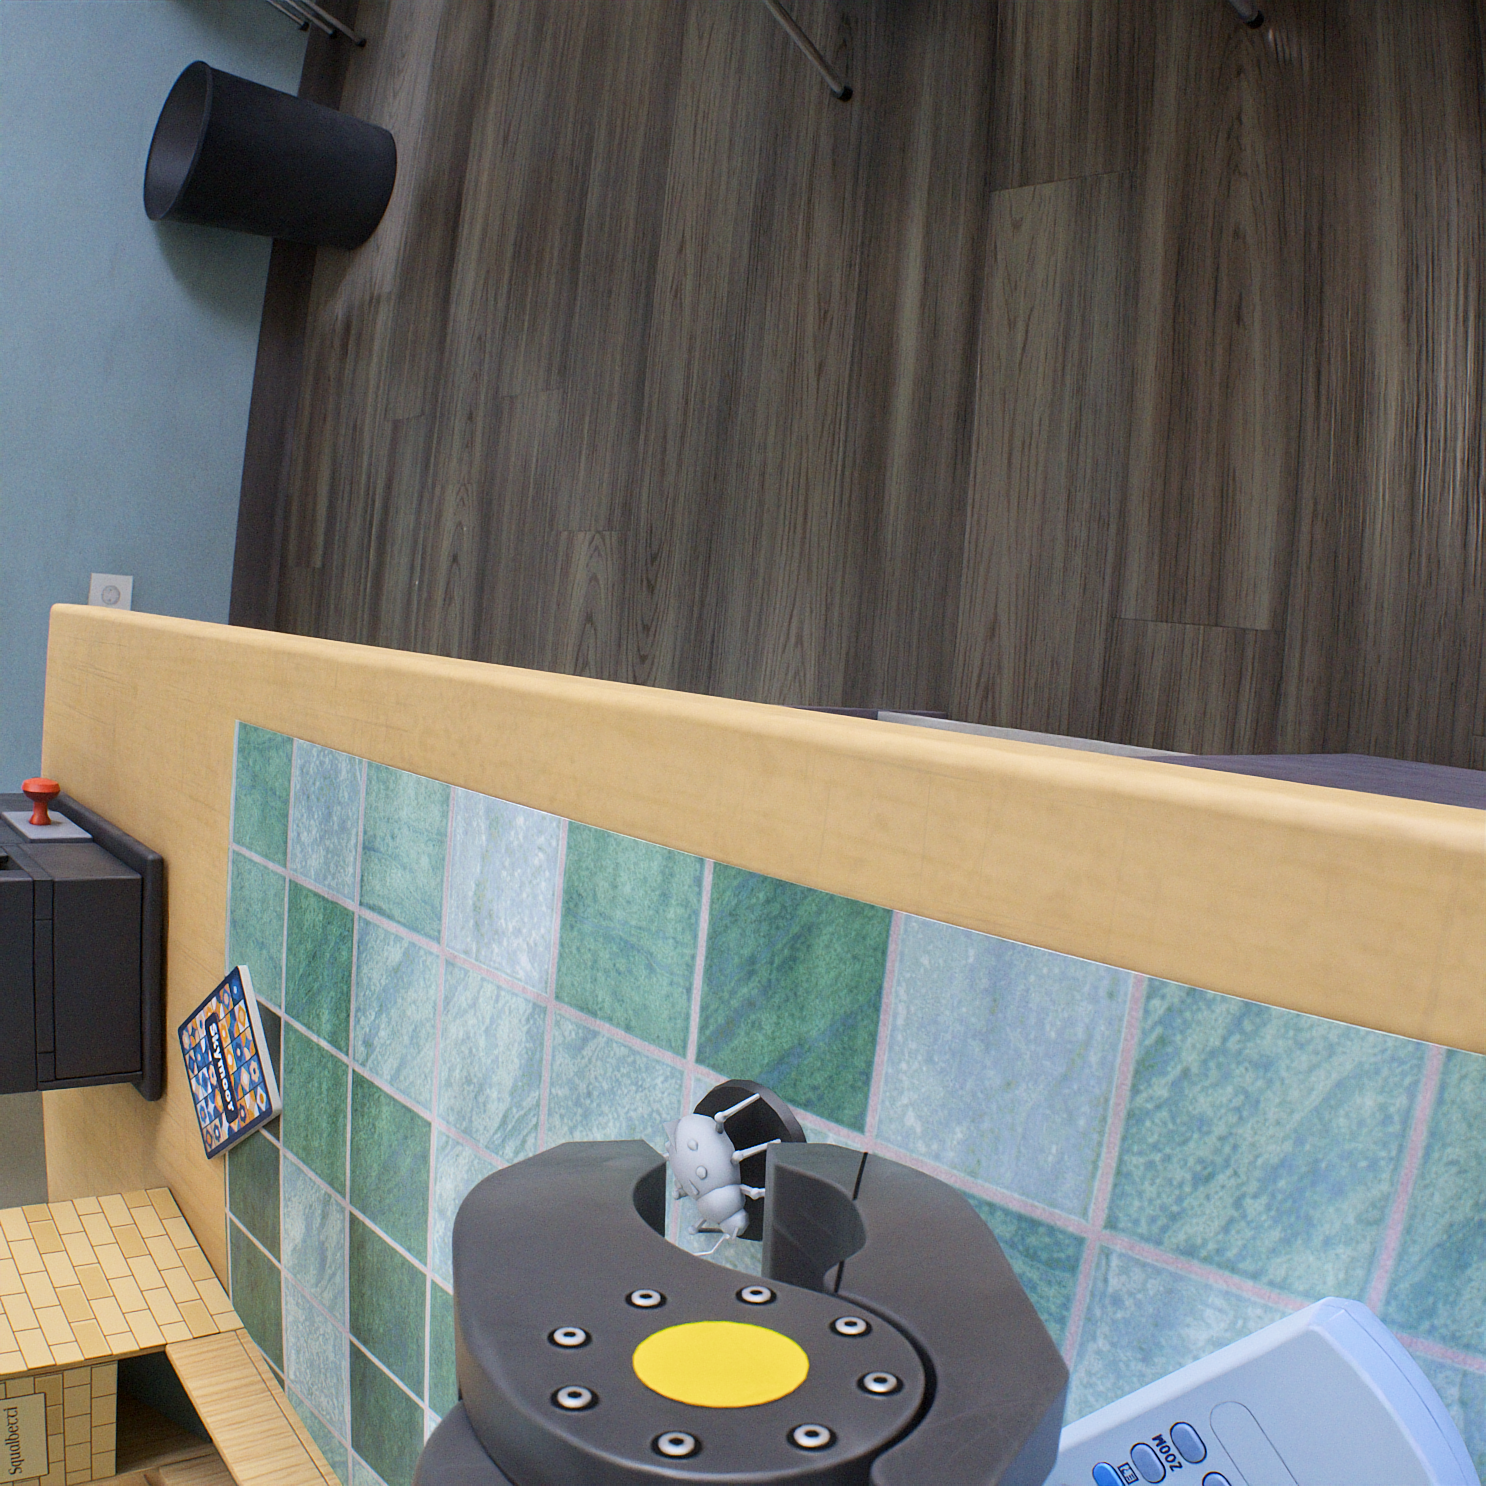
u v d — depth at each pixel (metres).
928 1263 0.145
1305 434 1.057
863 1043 0.264
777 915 0.284
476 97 2.081
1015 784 0.242
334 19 2.340
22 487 2.158
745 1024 0.289
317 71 2.445
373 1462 0.422
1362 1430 0.159
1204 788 0.215
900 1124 0.256
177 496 2.380
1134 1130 0.217
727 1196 0.269
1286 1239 0.194
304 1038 0.454
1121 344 1.195
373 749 0.420
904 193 1.396
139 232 2.245
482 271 2.028
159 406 2.329
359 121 2.247
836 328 1.468
